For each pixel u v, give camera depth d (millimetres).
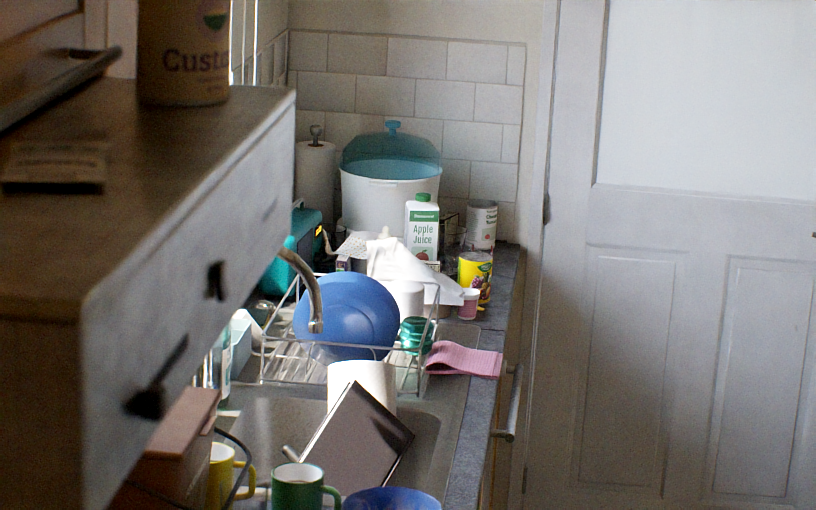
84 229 914
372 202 3802
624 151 4032
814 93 3935
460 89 4014
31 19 1185
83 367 802
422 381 3137
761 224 4028
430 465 2747
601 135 4028
